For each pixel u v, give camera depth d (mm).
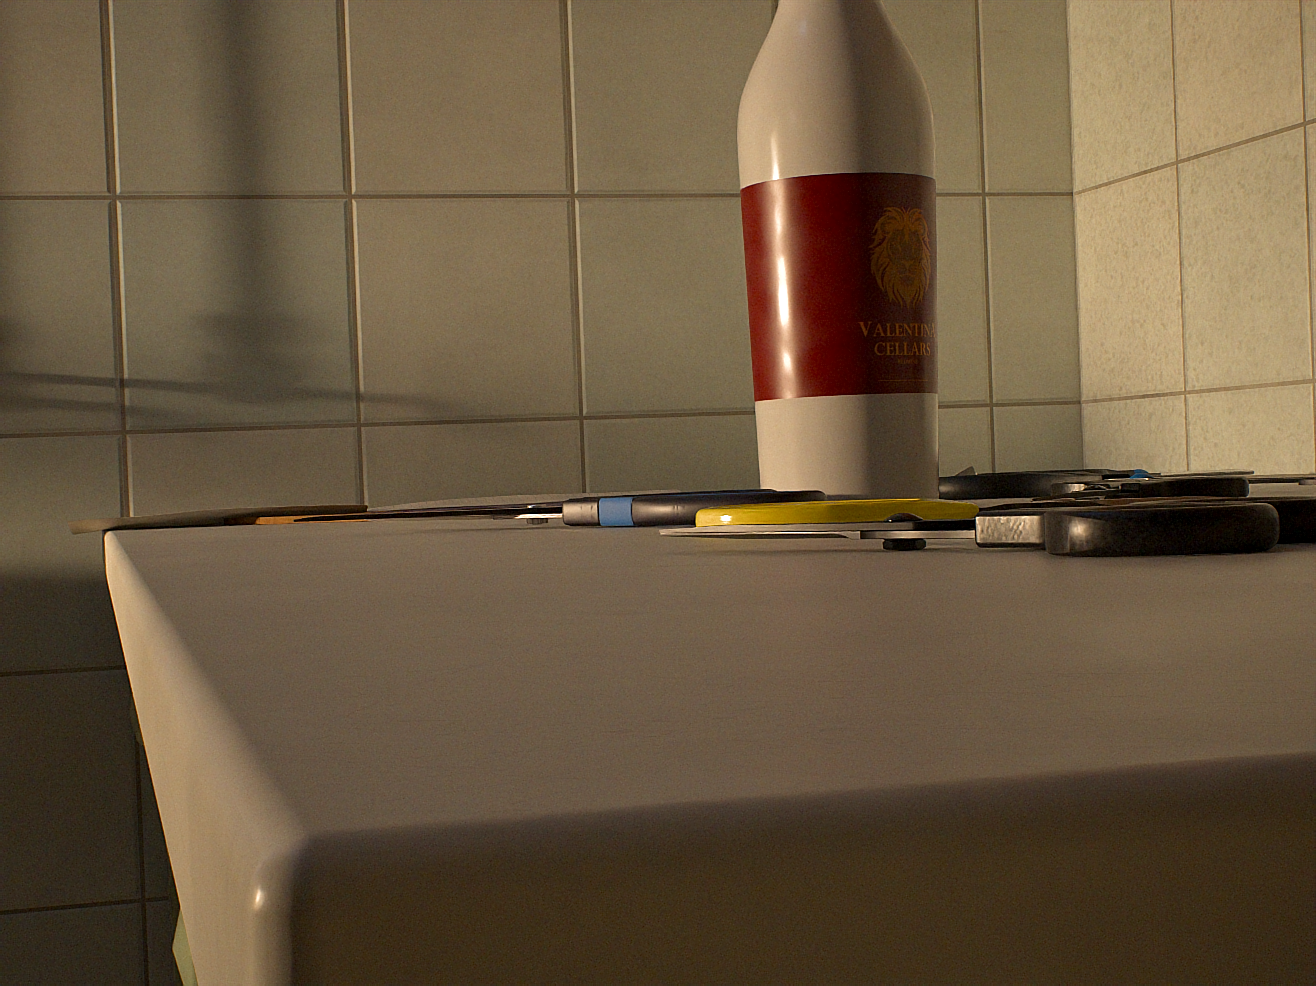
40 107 1367
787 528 470
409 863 115
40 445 1367
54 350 1369
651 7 1473
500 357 1445
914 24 1524
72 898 1373
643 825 119
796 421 855
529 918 116
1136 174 1462
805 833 121
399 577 421
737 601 304
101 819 1377
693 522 715
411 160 1429
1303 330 1270
